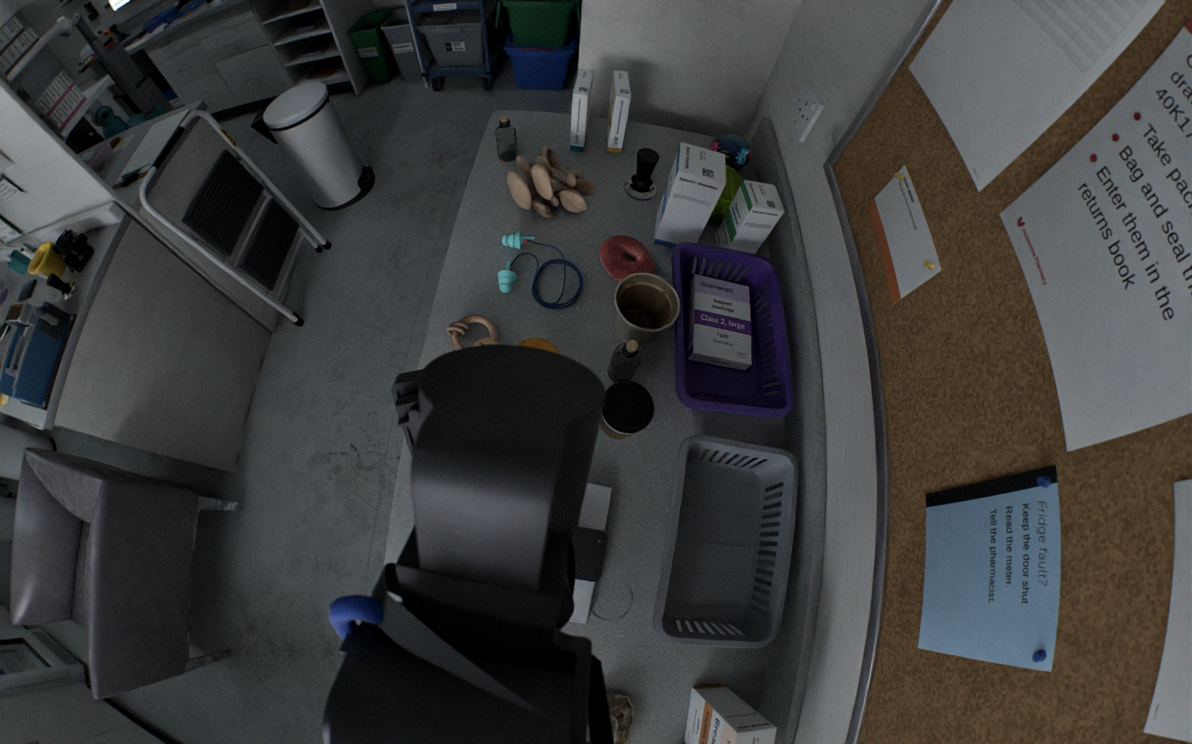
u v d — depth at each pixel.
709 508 0.582
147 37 1.235
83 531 0.988
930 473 0.303
